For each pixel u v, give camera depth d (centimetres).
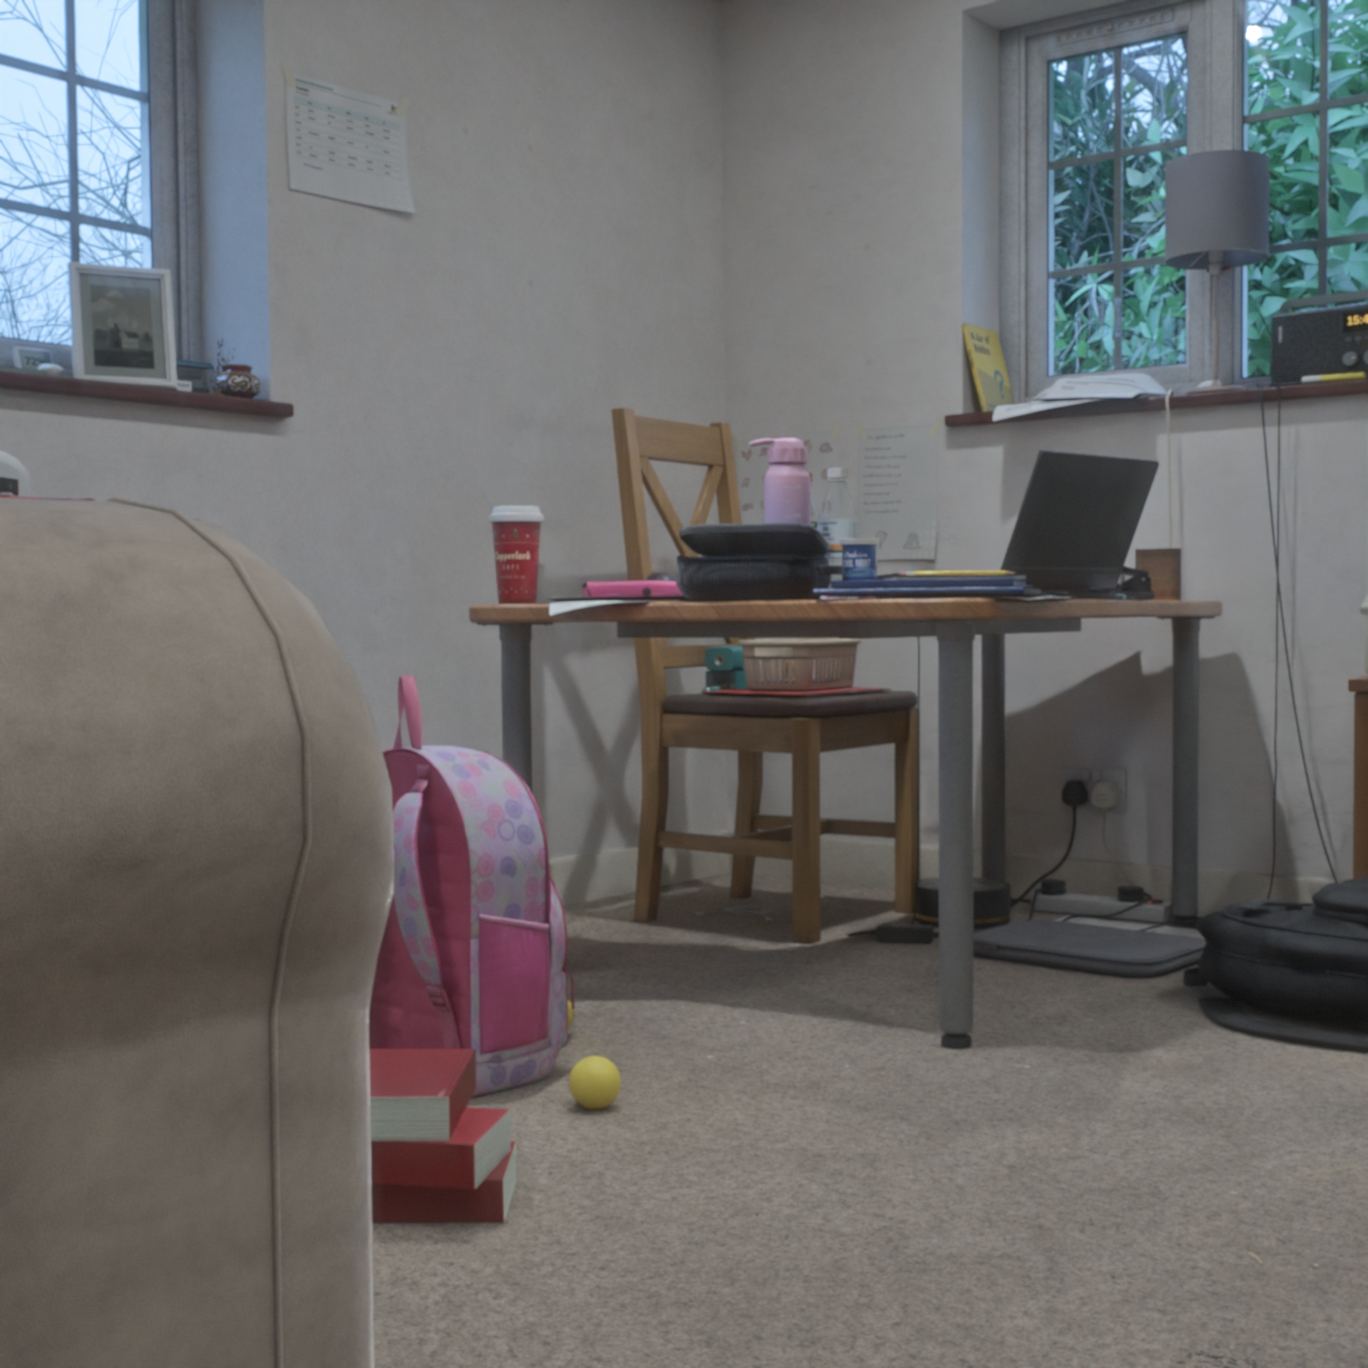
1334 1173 195.0
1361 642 337.1
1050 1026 265.6
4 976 67.0
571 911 373.0
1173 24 373.8
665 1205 186.2
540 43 371.9
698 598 266.6
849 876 407.2
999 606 247.7
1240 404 349.6
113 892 69.5
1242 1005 278.8
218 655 74.5
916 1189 190.7
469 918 226.0
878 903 380.2
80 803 67.8
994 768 367.2
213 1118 76.1
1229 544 351.9
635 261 398.1
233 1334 77.2
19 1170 68.8
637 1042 257.6
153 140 321.5
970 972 252.1
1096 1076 236.7
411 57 342.9
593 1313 157.4
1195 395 352.0
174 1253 74.6
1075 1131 211.6
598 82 386.9
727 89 422.0
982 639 367.8
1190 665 345.4
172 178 323.8
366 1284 85.2
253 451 314.4
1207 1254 170.7
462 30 353.7
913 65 391.3
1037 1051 250.5
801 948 329.4
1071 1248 172.6
